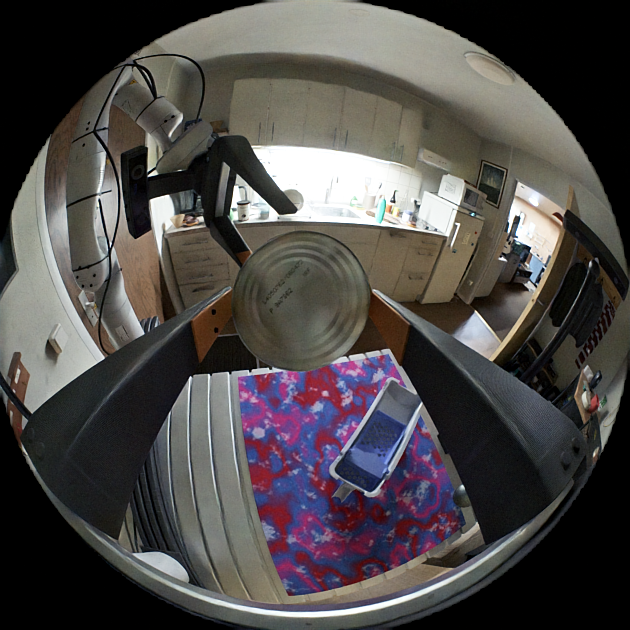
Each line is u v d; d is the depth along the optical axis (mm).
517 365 1625
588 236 73
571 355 941
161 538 160
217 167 196
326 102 1044
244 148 162
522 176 1171
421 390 67
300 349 113
